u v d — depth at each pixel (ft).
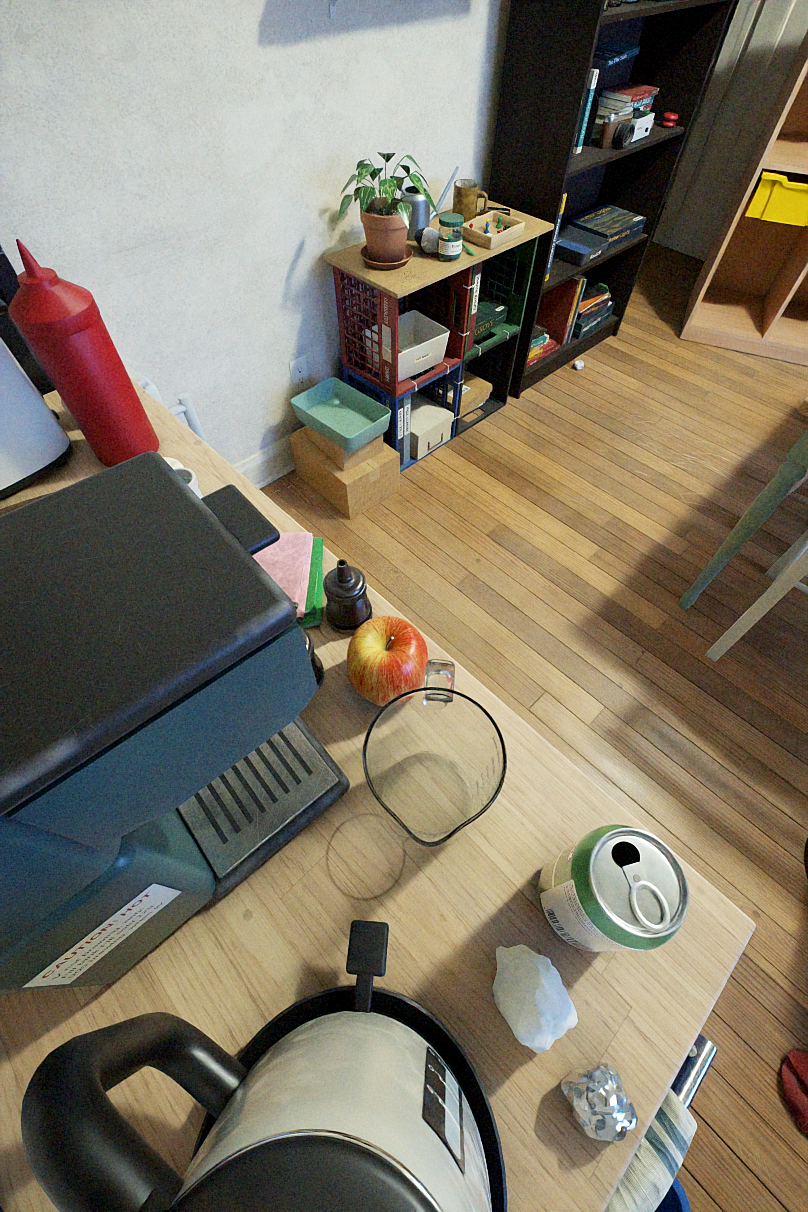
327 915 1.250
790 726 4.667
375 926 1.125
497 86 5.404
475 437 6.944
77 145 3.439
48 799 0.588
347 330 5.673
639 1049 1.118
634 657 5.048
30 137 3.266
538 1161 1.019
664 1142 1.239
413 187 5.094
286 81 4.054
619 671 4.958
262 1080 0.763
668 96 6.319
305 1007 1.096
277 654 0.719
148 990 1.161
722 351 8.292
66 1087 0.589
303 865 1.311
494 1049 1.114
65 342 1.712
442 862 1.320
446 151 5.442
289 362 5.633
